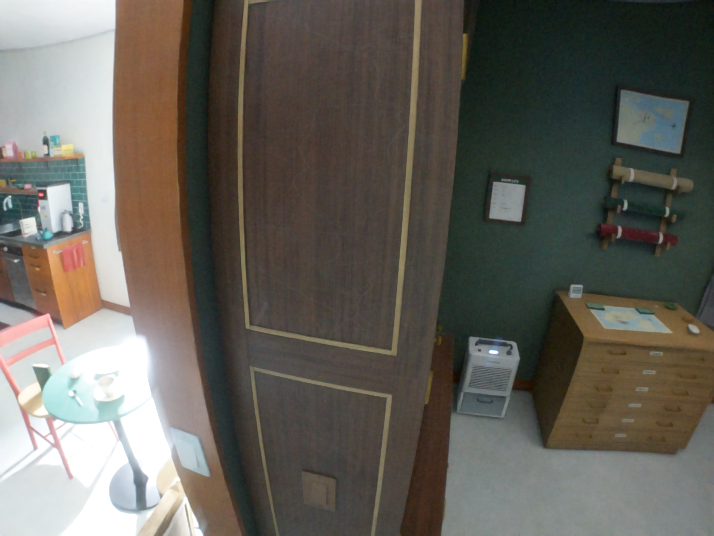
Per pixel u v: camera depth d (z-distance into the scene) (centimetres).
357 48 42.3
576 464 192.5
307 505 69.3
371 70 42.8
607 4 181.5
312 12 42.0
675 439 183.4
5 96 317.3
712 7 169.5
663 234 205.8
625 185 212.5
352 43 42.2
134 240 50.9
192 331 53.0
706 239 205.3
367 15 40.8
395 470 59.7
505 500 173.0
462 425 235.6
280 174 49.4
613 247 225.9
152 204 48.2
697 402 173.6
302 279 53.2
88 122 297.3
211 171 51.2
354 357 54.5
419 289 49.1
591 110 205.1
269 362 58.6
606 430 193.0
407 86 42.4
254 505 73.6
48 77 295.4
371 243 49.2
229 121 48.4
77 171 316.3
